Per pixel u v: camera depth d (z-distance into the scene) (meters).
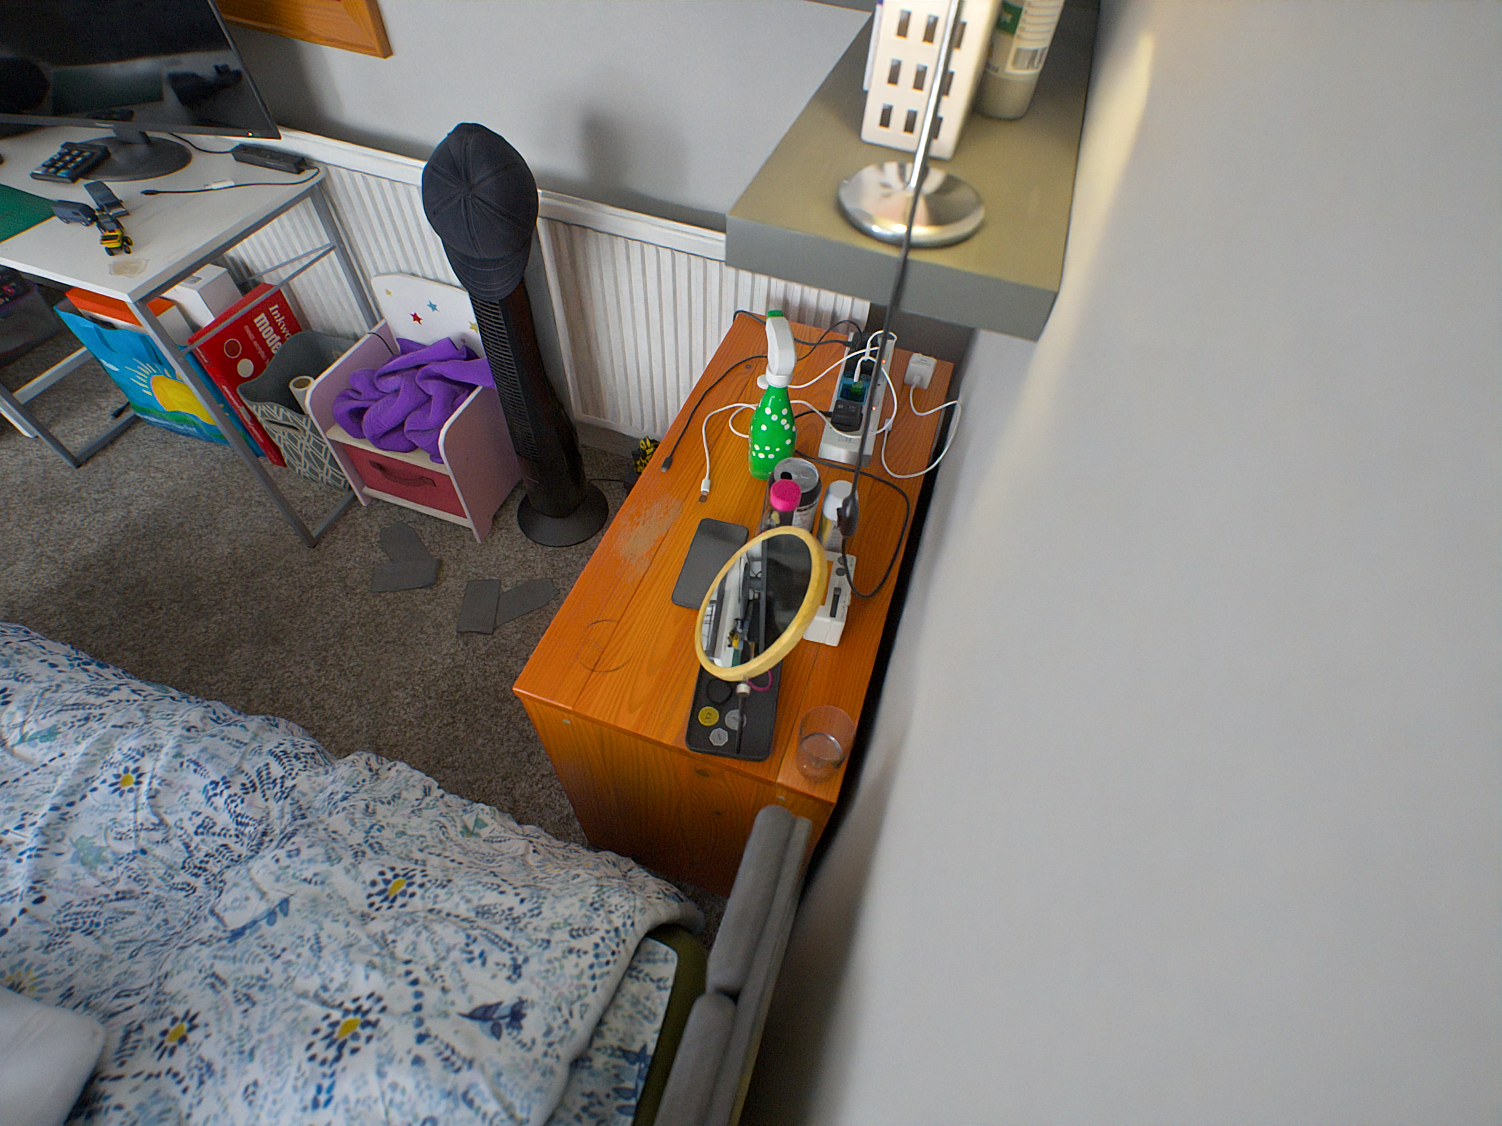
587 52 1.249
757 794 0.854
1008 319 0.491
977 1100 0.190
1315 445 0.128
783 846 0.498
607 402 1.767
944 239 0.485
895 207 0.494
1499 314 0.096
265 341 1.778
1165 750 0.148
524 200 1.149
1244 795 0.118
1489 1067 0.069
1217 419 0.172
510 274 1.225
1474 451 0.093
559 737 0.937
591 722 0.845
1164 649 0.162
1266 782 0.113
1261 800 0.113
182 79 1.335
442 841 0.782
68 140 1.488
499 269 1.216
